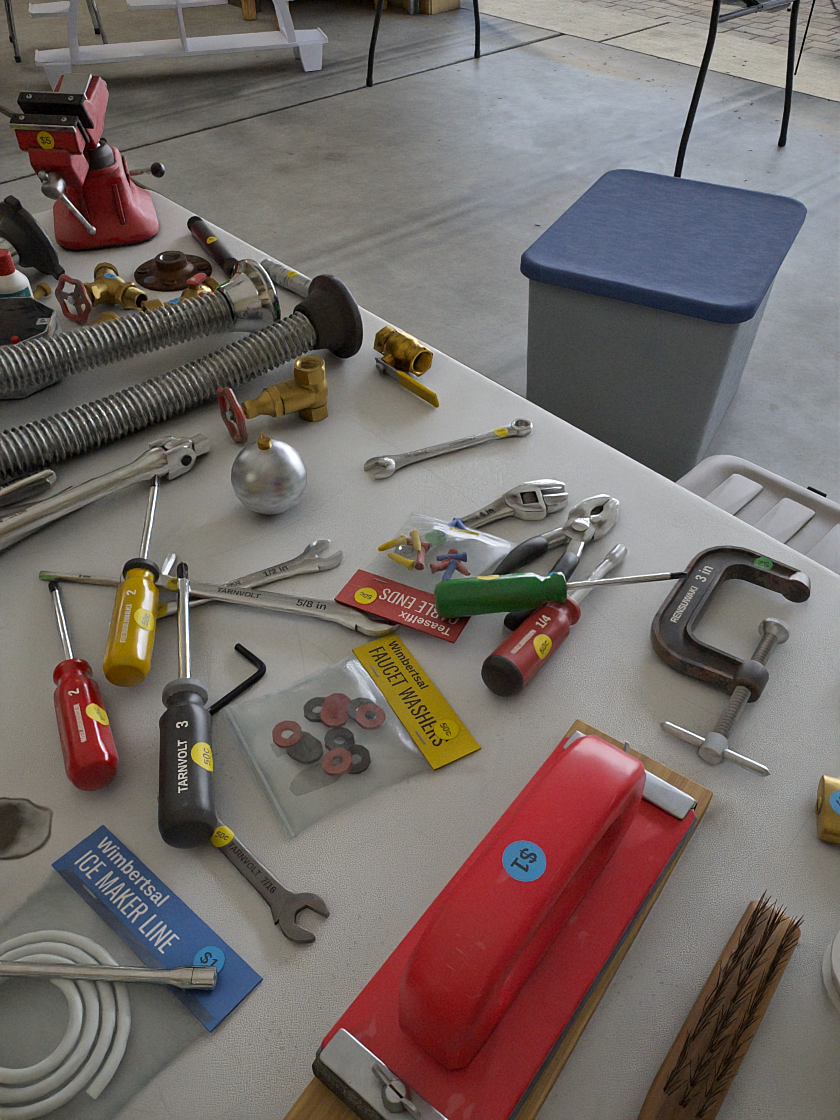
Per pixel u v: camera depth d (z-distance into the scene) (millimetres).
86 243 1068
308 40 4133
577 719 550
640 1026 438
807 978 454
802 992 449
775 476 1338
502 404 835
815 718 572
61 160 979
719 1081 407
